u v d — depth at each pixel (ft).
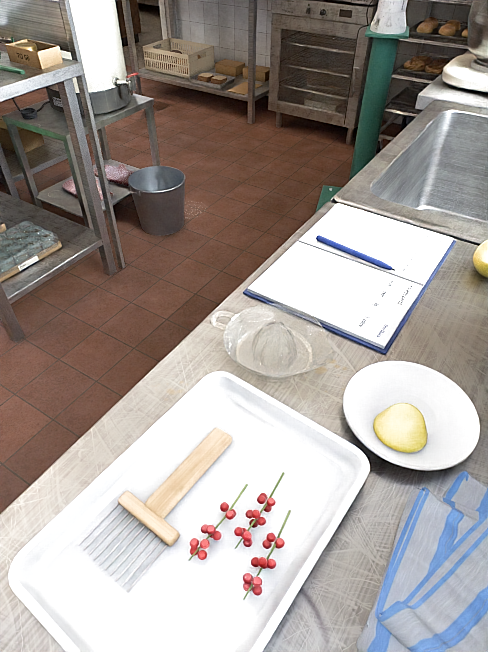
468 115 4.035
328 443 1.618
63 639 1.183
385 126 10.320
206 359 1.961
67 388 5.614
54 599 1.301
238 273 7.249
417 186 4.302
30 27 5.453
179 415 1.706
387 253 2.464
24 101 12.724
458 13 9.758
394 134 11.153
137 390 1.843
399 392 1.801
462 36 8.743
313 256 2.444
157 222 7.803
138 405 1.790
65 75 5.214
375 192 3.229
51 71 5.065
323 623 1.271
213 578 1.341
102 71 6.774
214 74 12.344
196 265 7.398
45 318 6.504
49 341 6.182
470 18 4.236
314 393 1.833
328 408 1.781
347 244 2.524
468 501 1.499
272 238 7.954
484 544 1.370
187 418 1.728
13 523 1.466
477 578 1.313
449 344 2.026
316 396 1.822
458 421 1.683
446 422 1.692
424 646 1.140
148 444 1.615
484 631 1.220
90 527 1.446
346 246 2.455
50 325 6.403
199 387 1.763
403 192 3.924
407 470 1.596
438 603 1.268
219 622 1.263
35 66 5.132
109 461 1.619
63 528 1.413
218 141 10.867
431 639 1.155
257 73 12.068
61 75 5.174
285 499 1.510
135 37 17.074
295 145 10.708
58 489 1.546
